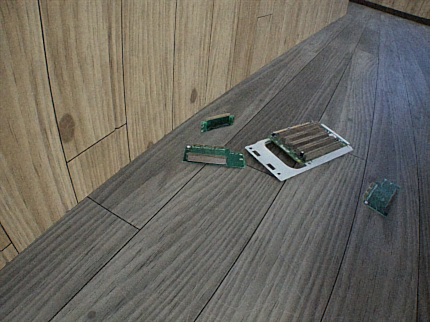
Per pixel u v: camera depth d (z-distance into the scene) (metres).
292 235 0.473
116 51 0.429
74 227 0.442
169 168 0.576
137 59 0.481
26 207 0.377
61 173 0.424
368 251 0.452
